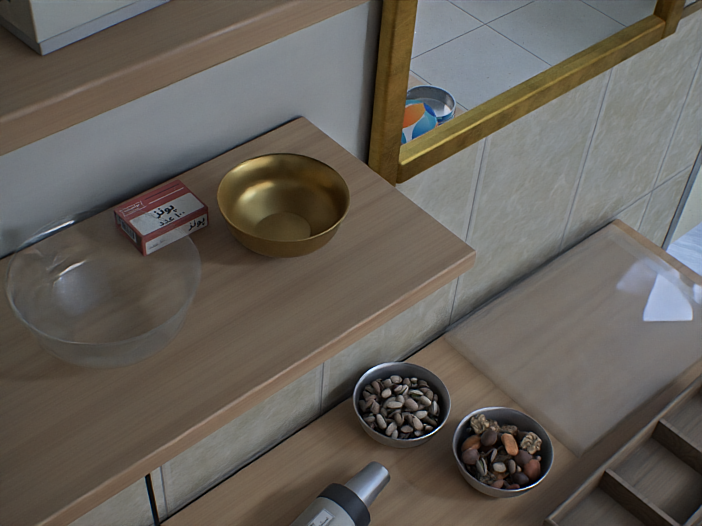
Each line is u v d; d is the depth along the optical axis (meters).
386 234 0.890
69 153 0.829
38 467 0.708
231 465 1.332
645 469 1.378
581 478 1.370
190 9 0.537
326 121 1.036
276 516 1.300
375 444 1.385
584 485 1.304
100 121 0.832
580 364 1.506
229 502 1.309
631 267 1.652
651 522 1.307
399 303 0.842
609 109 1.473
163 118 0.878
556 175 1.483
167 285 0.832
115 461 0.715
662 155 1.720
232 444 1.300
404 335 1.454
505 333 1.537
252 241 0.824
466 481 1.354
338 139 1.068
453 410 1.433
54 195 0.845
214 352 0.788
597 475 1.317
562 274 1.631
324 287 0.842
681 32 1.485
